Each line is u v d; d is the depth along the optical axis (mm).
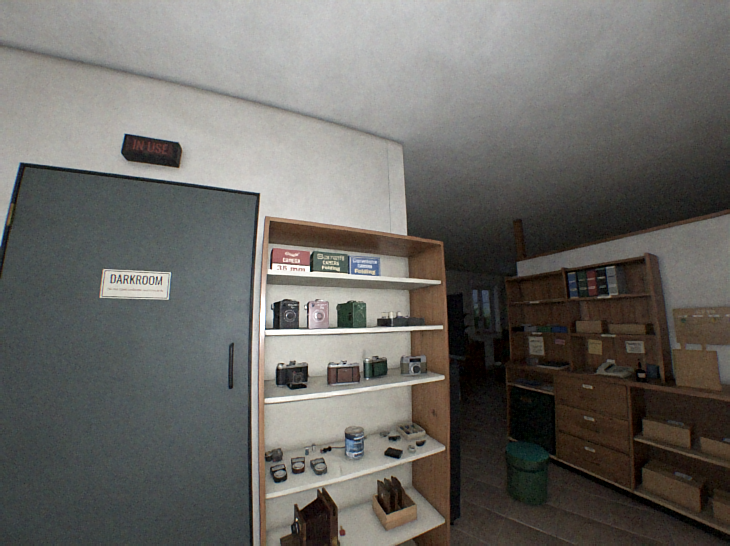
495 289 6672
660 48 872
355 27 895
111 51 906
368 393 1279
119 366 891
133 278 946
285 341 1146
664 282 1644
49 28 787
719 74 936
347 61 1041
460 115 1352
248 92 1182
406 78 1127
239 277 1123
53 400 790
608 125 1334
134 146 945
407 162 1828
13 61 827
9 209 791
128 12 778
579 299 2009
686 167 1660
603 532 1284
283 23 871
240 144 1189
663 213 2518
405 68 1074
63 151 881
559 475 1870
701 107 1126
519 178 1990
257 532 1001
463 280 6187
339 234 1065
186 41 907
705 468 1354
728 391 1197
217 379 1033
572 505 1530
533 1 773
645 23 791
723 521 1119
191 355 1004
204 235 1081
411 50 988
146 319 951
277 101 1251
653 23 787
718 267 1383
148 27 837
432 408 1209
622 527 1297
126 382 894
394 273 1433
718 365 1239
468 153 1698
